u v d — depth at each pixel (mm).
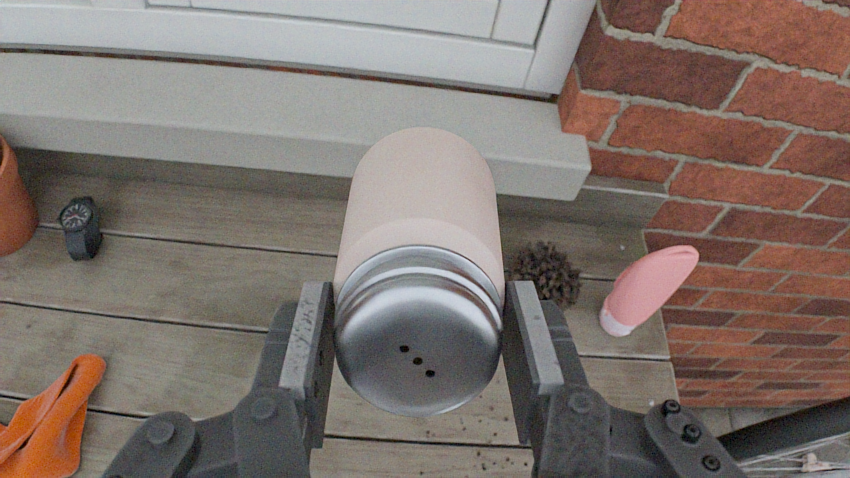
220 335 531
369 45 556
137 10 515
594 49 506
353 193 172
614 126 579
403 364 113
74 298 526
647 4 452
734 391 1367
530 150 565
